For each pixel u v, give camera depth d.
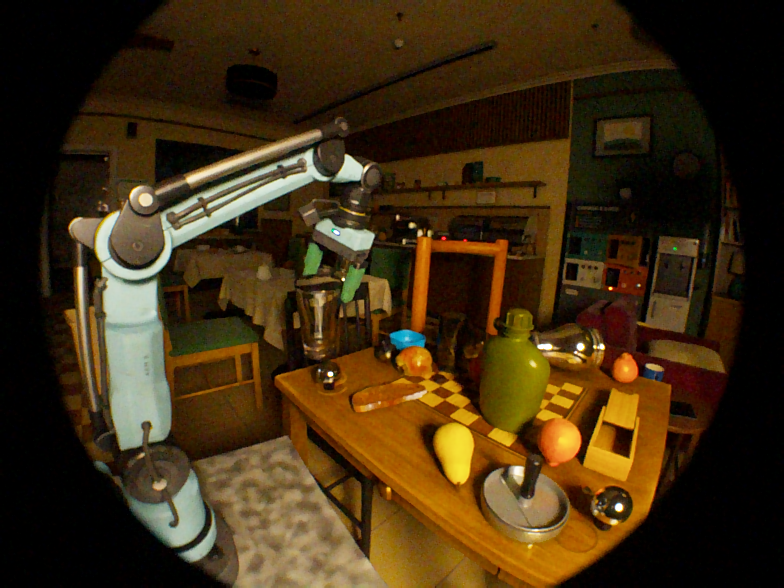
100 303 0.272
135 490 0.264
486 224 3.512
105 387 0.271
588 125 2.979
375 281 2.079
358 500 1.195
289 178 0.384
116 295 0.284
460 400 0.685
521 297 3.089
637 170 2.706
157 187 0.250
